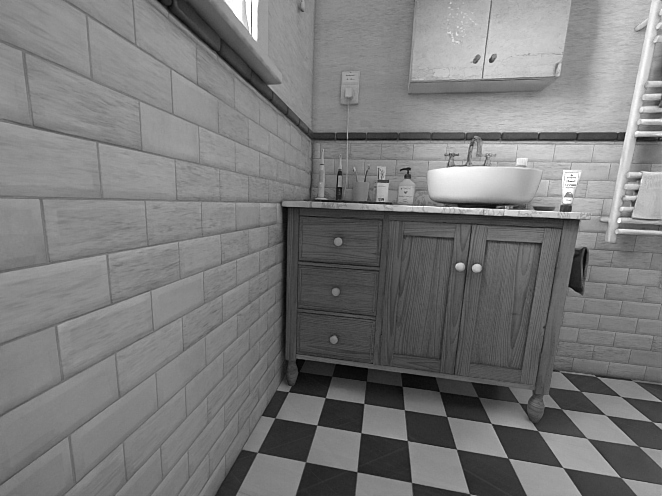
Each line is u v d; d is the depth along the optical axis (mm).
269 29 918
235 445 865
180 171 554
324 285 1141
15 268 316
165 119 507
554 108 1292
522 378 1062
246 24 741
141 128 463
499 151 1348
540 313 1017
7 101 297
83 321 391
